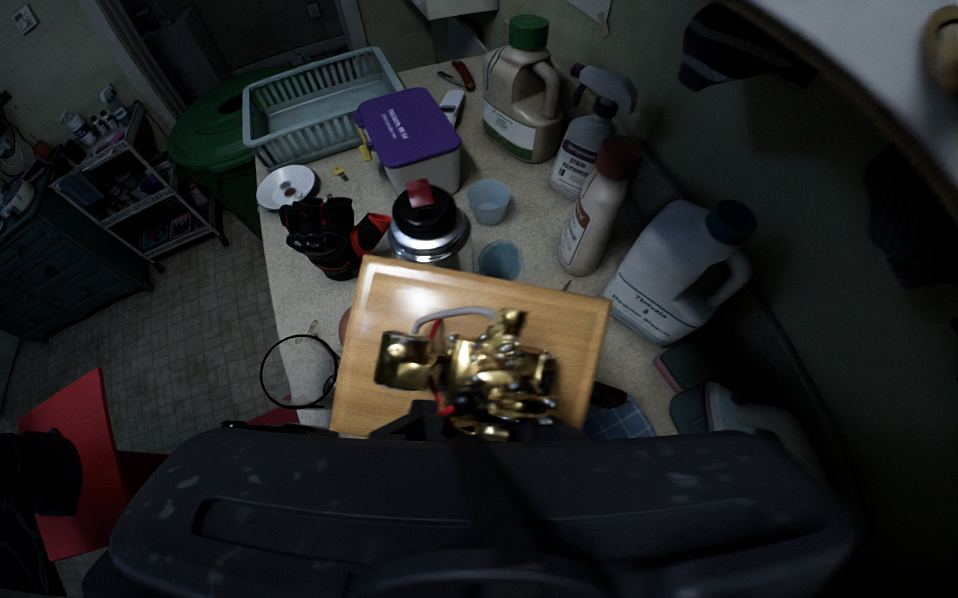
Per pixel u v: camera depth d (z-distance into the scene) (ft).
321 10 6.847
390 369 0.516
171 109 3.998
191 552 0.204
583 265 1.806
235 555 0.213
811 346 1.334
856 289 1.051
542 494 0.309
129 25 2.825
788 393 1.463
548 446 0.384
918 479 0.846
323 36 7.515
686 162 1.667
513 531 0.222
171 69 5.669
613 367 1.735
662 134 1.732
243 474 0.308
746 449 0.352
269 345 4.891
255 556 0.216
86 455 1.475
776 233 1.336
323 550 0.242
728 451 0.355
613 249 1.997
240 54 6.996
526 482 0.326
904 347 0.898
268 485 0.299
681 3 1.178
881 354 1.001
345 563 0.225
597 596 0.193
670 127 1.655
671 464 0.343
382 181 2.200
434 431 0.507
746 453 0.346
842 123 0.862
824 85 0.851
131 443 4.228
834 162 0.960
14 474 0.963
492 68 1.800
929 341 0.793
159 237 5.157
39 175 2.982
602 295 1.785
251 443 0.359
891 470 0.985
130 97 3.463
